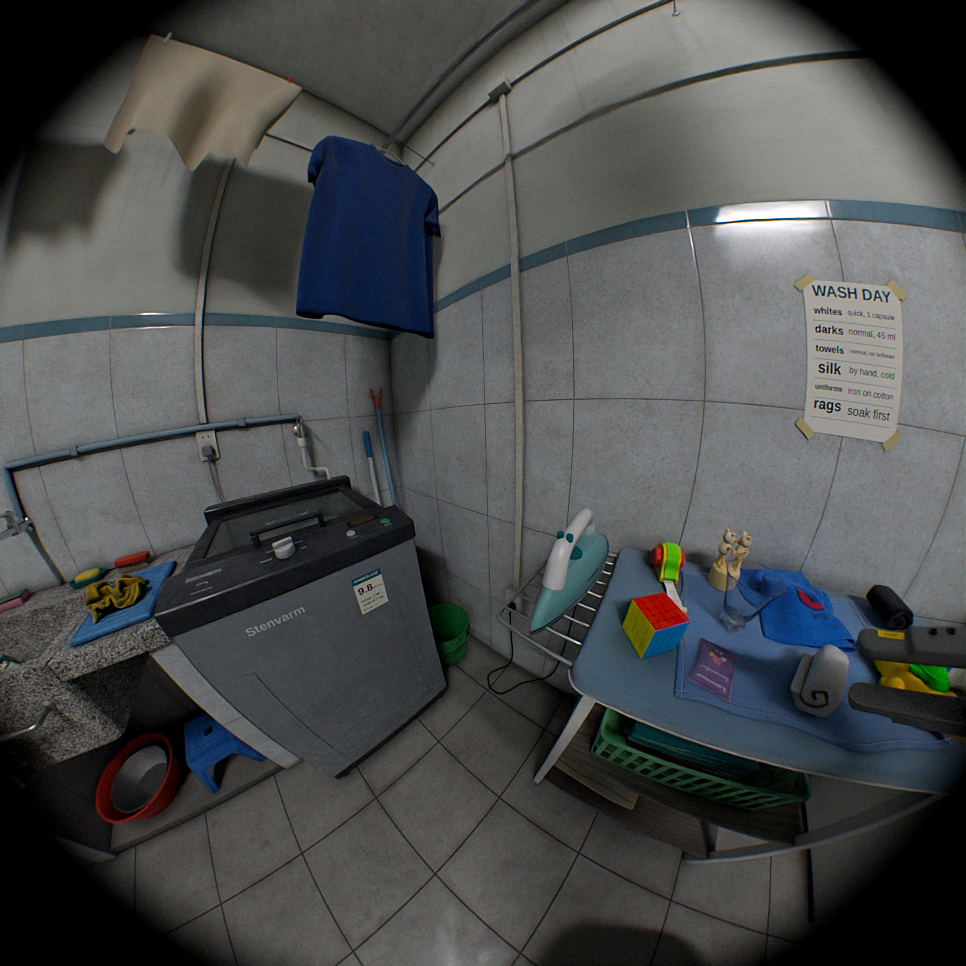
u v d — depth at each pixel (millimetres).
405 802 343
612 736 308
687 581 339
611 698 187
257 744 295
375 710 485
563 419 564
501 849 224
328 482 795
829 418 183
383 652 509
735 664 163
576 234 409
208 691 243
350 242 407
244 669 243
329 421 875
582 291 446
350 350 883
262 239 463
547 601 317
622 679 201
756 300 225
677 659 205
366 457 1041
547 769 346
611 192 315
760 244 178
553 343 531
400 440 1120
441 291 745
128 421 285
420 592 599
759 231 168
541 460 632
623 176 281
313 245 347
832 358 156
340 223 367
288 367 698
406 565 552
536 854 203
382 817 285
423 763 478
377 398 1013
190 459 469
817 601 152
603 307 428
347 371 895
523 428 640
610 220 348
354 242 417
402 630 557
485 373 692
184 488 458
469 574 973
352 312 478
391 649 530
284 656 310
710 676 162
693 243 261
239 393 575
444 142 519
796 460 241
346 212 365
